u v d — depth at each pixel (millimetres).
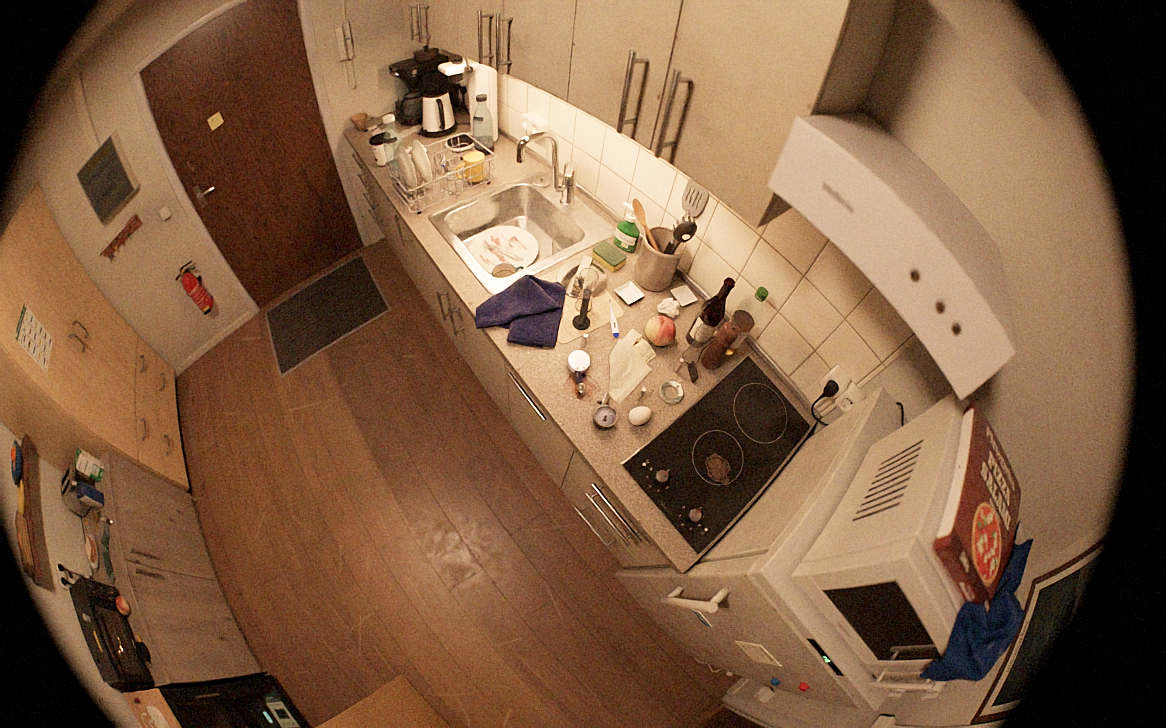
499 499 1698
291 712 863
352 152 1851
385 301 2214
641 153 1067
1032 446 302
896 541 287
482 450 1812
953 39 173
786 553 496
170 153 979
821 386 926
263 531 1450
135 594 504
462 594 1455
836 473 566
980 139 259
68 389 542
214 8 580
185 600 819
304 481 1630
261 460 1645
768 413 982
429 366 2019
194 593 919
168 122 849
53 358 445
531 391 994
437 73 1500
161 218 1151
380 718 767
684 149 581
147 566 693
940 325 286
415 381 1969
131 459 949
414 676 1208
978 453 271
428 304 2006
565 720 1146
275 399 1836
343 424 1812
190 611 802
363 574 1442
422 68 1427
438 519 1625
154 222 1123
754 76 392
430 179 1294
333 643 1223
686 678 1260
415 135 1623
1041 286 236
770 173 473
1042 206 172
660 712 1162
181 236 1334
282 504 1547
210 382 1830
